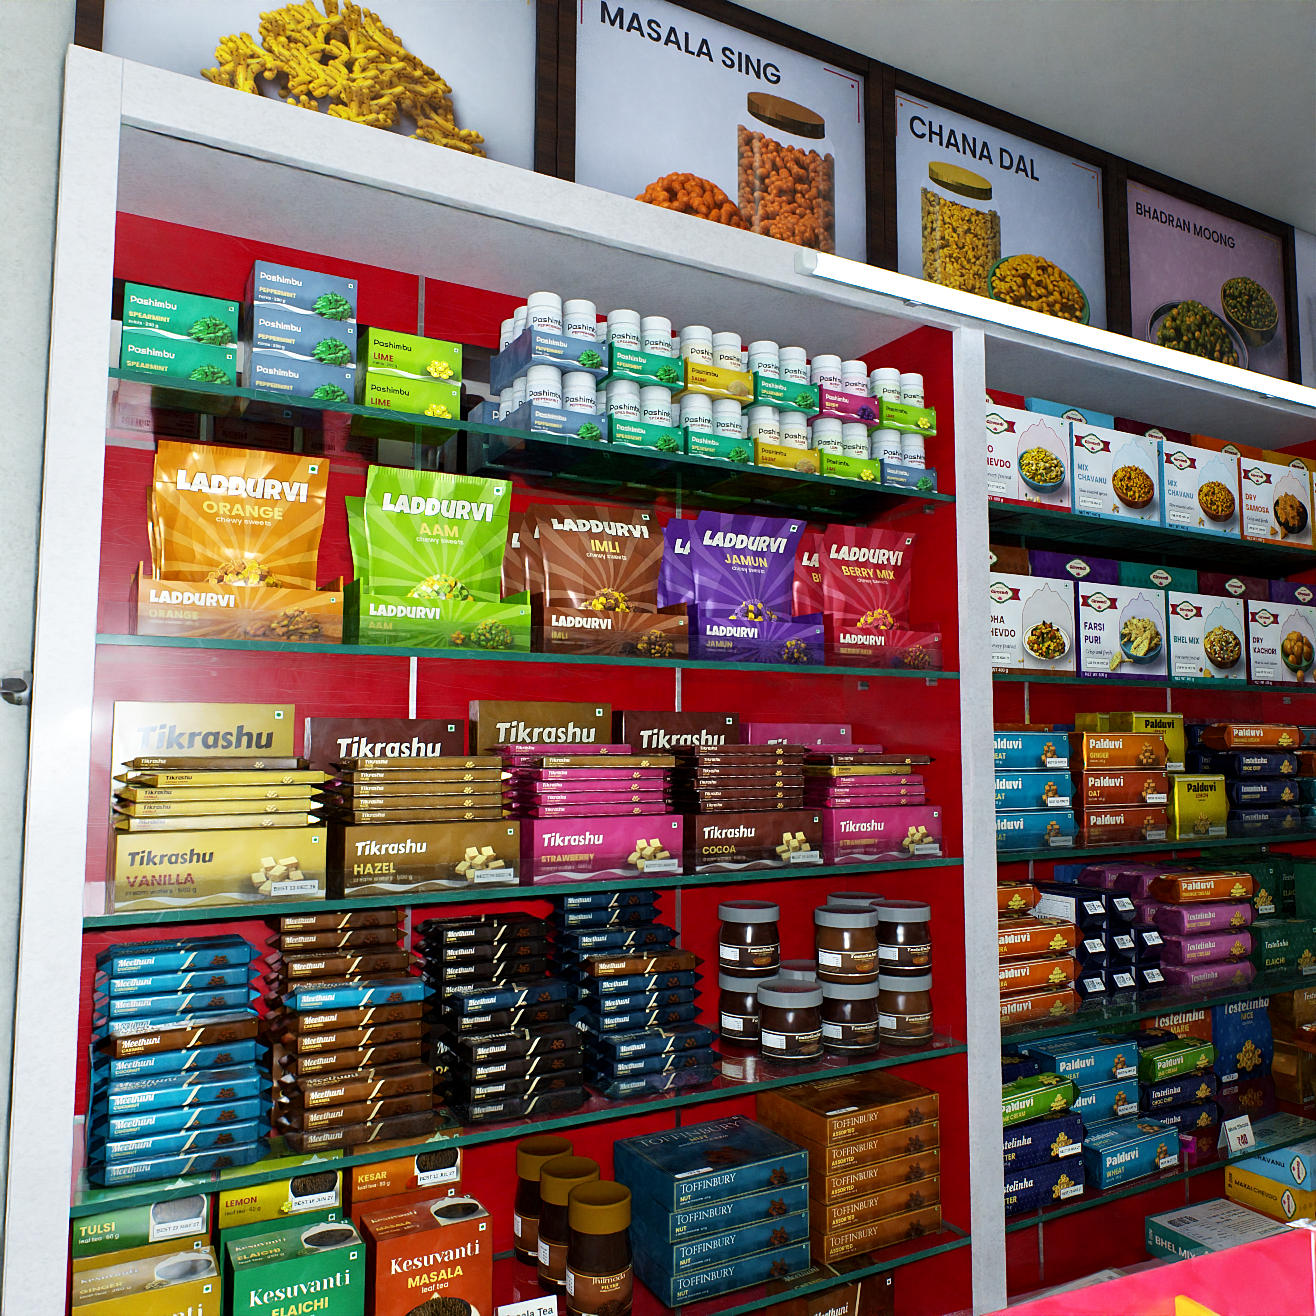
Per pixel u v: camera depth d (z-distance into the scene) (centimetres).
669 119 163.3
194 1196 109.4
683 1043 126.2
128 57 126.7
